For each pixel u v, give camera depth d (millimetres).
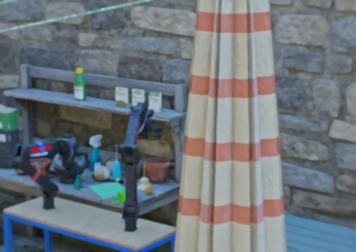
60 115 5639
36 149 4601
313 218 4655
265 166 2229
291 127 4639
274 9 4579
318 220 4640
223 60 2148
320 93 4496
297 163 4664
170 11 4961
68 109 5575
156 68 5095
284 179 4713
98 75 5317
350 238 4290
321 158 4566
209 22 2178
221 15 2130
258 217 2203
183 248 2276
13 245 5773
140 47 5138
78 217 4602
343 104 4443
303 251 4125
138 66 5171
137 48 5153
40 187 5015
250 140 2188
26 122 5725
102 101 5287
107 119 5395
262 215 2216
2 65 5867
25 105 5702
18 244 5791
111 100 5316
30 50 5686
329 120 4506
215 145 2197
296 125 4617
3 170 5312
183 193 2260
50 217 4602
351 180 4479
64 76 5477
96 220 4555
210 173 2196
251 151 2190
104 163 5420
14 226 6081
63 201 4865
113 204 4703
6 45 5807
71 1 5407
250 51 2150
